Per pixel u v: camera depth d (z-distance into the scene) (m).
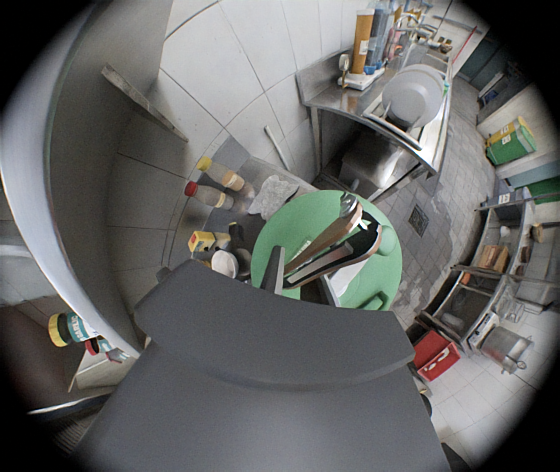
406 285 0.712
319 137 0.464
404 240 0.746
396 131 0.151
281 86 0.177
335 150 0.908
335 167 0.996
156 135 0.105
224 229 0.388
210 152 0.255
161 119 0.055
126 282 0.200
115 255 0.143
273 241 0.176
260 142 0.357
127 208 0.139
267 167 0.333
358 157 0.606
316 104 0.247
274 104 0.235
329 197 0.150
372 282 0.122
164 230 0.291
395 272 0.113
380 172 0.553
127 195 0.125
